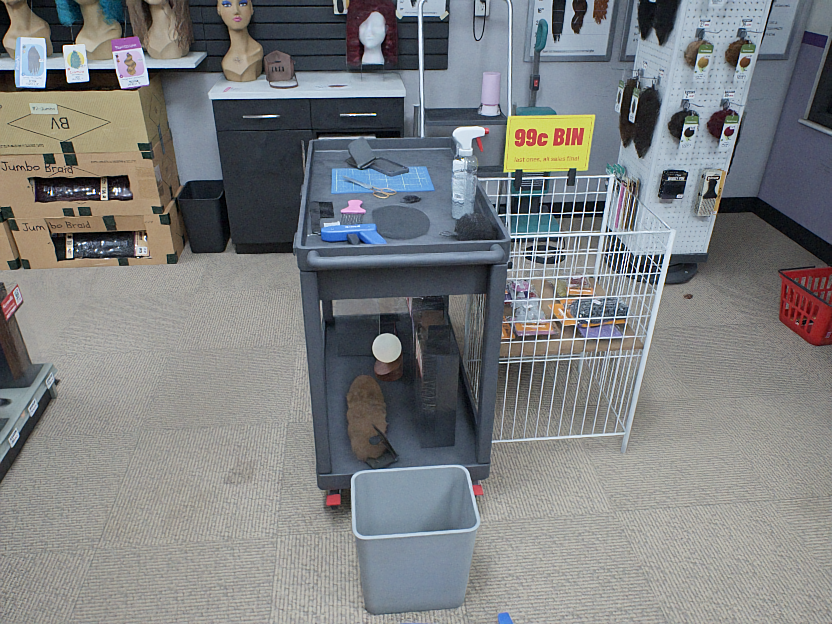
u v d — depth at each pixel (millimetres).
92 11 2965
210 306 3006
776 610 1686
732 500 2010
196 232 3415
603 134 3721
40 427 2276
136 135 3035
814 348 2744
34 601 1692
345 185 1949
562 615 1670
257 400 2415
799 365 2636
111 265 3347
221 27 3232
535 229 3627
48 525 1906
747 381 2540
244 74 3167
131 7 2903
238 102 3024
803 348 2743
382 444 1968
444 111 3304
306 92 3015
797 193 3651
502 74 3498
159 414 2341
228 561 1803
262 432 2263
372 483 1689
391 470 1676
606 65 3528
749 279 3280
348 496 2012
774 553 1841
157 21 3009
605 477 2090
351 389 2167
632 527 1917
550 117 2060
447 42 3371
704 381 2538
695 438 2254
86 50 3013
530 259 3451
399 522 1761
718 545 1863
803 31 3539
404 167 2070
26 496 2001
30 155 3035
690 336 2817
